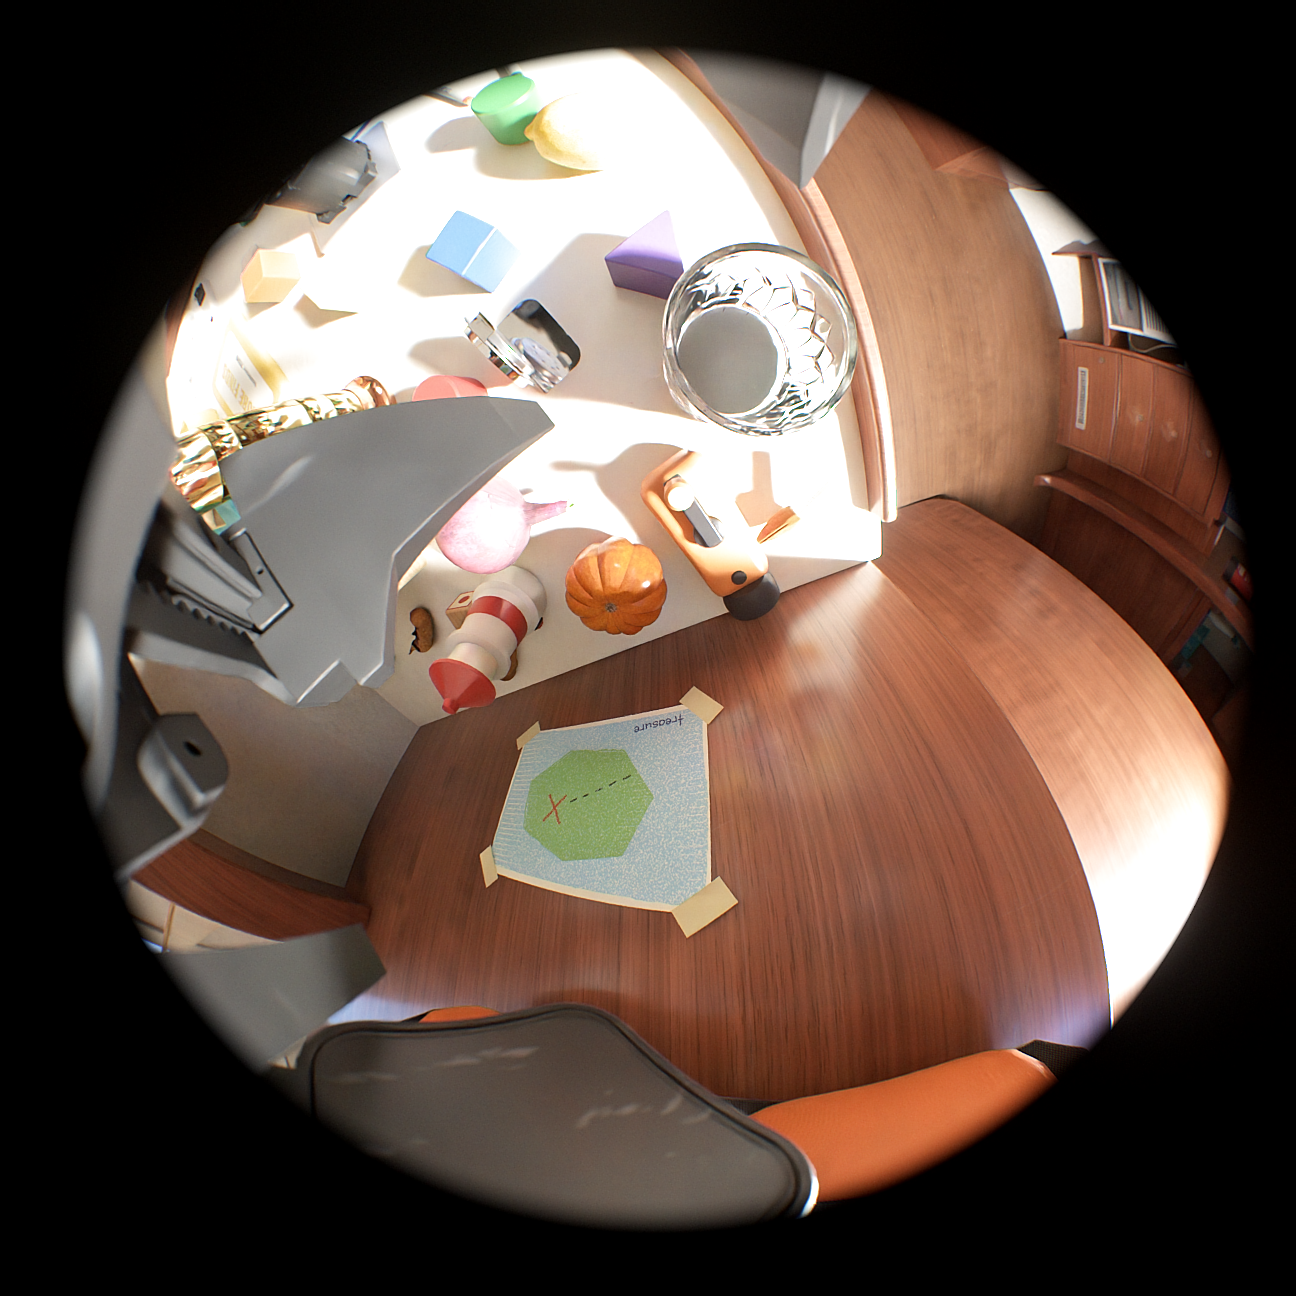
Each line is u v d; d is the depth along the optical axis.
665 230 0.064
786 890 0.113
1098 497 0.359
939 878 0.079
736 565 0.205
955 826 0.090
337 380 0.107
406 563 0.052
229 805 0.125
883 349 0.493
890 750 0.133
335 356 0.093
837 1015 0.058
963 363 0.439
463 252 0.059
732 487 0.197
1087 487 0.413
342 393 0.097
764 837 0.138
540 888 0.168
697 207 0.065
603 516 0.214
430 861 0.226
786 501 0.202
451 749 0.359
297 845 0.204
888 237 0.238
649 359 0.137
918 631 0.168
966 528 0.620
